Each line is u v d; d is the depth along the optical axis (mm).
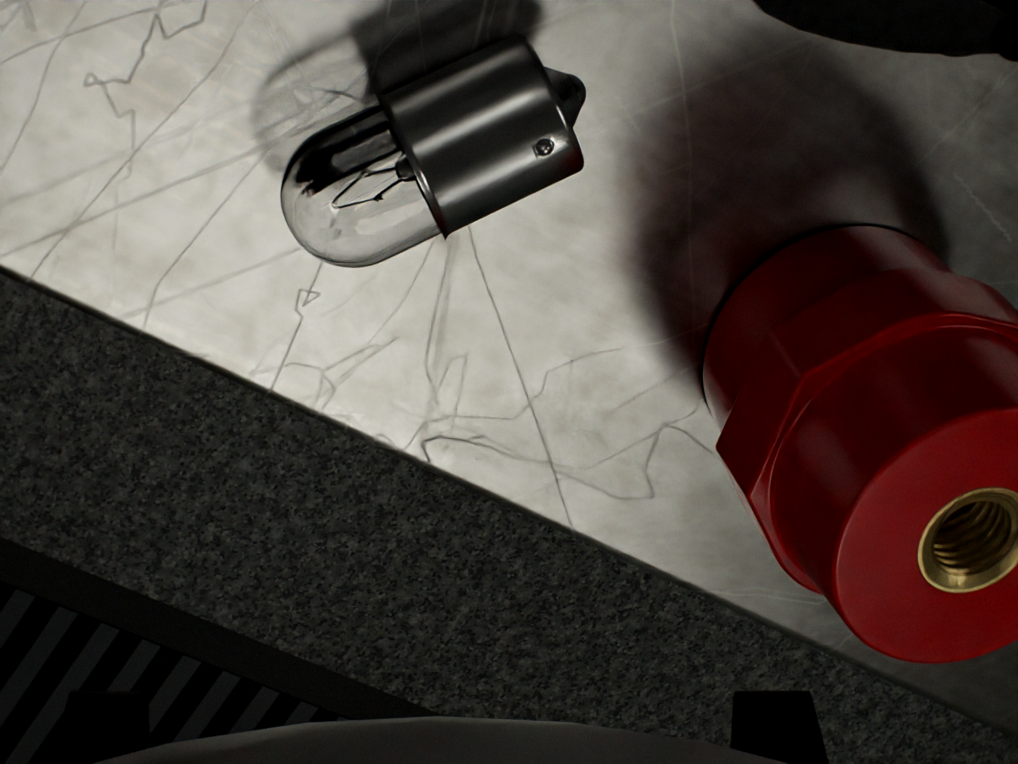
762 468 274
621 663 1495
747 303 288
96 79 257
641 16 270
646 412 297
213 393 1322
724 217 286
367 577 1411
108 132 260
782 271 287
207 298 273
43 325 1273
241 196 268
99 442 1318
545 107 255
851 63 281
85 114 258
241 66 260
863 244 287
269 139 266
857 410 265
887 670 329
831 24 227
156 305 272
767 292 286
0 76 253
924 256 288
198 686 1411
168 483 1342
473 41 266
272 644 1416
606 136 277
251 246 271
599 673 1494
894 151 288
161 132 262
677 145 280
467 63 259
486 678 1472
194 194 266
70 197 263
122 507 1342
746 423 278
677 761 106
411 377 286
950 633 273
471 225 278
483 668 1467
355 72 264
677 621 1490
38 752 1403
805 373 269
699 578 313
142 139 261
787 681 1539
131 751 133
